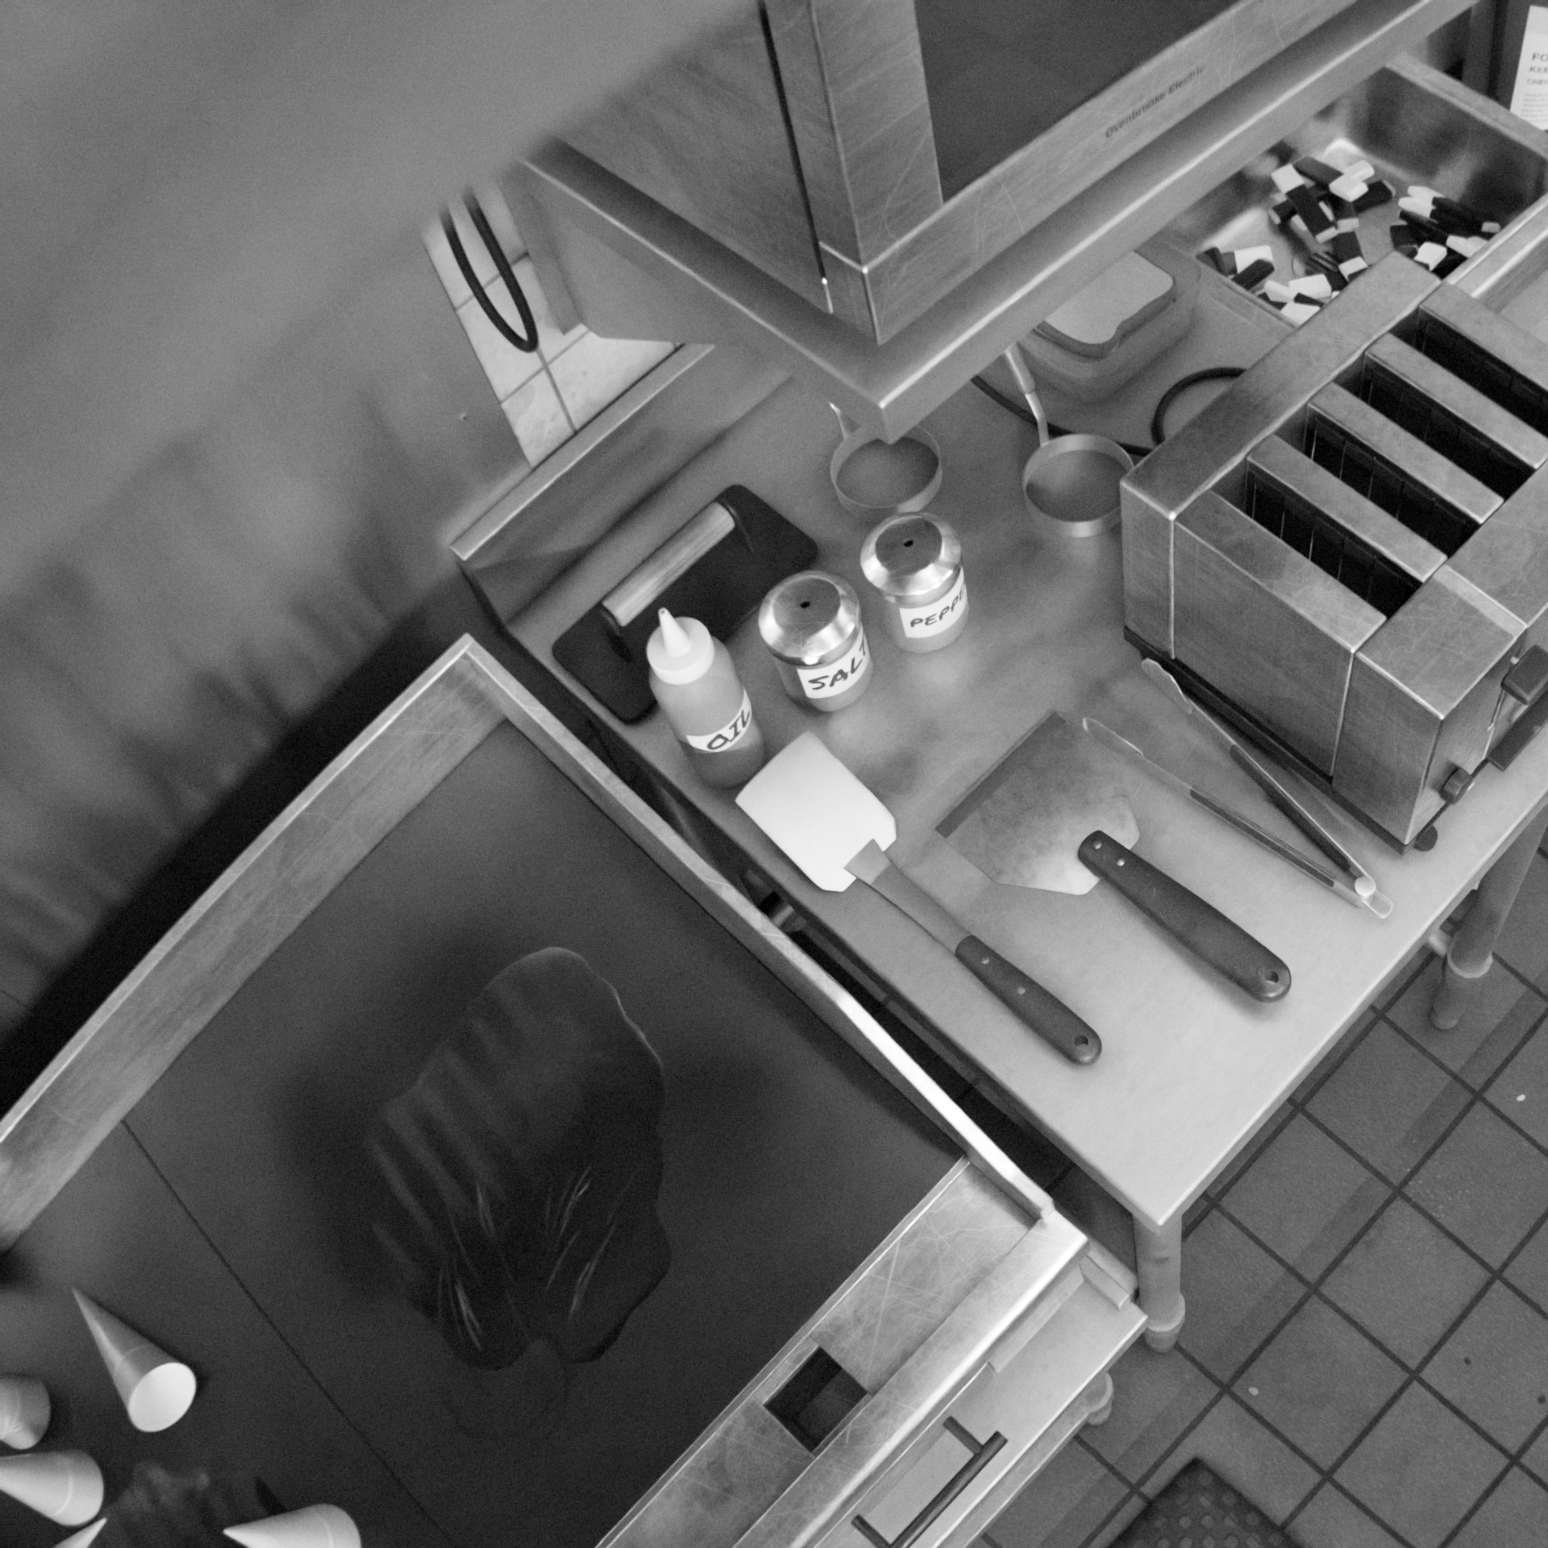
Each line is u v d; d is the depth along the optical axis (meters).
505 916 1.205
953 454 1.365
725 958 1.193
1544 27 1.751
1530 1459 1.961
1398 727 1.087
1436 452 1.111
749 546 1.315
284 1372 1.088
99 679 1.008
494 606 1.288
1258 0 0.760
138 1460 1.063
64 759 1.022
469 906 1.208
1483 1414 1.981
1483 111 1.571
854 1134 1.149
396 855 1.223
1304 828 1.236
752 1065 1.166
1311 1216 2.065
